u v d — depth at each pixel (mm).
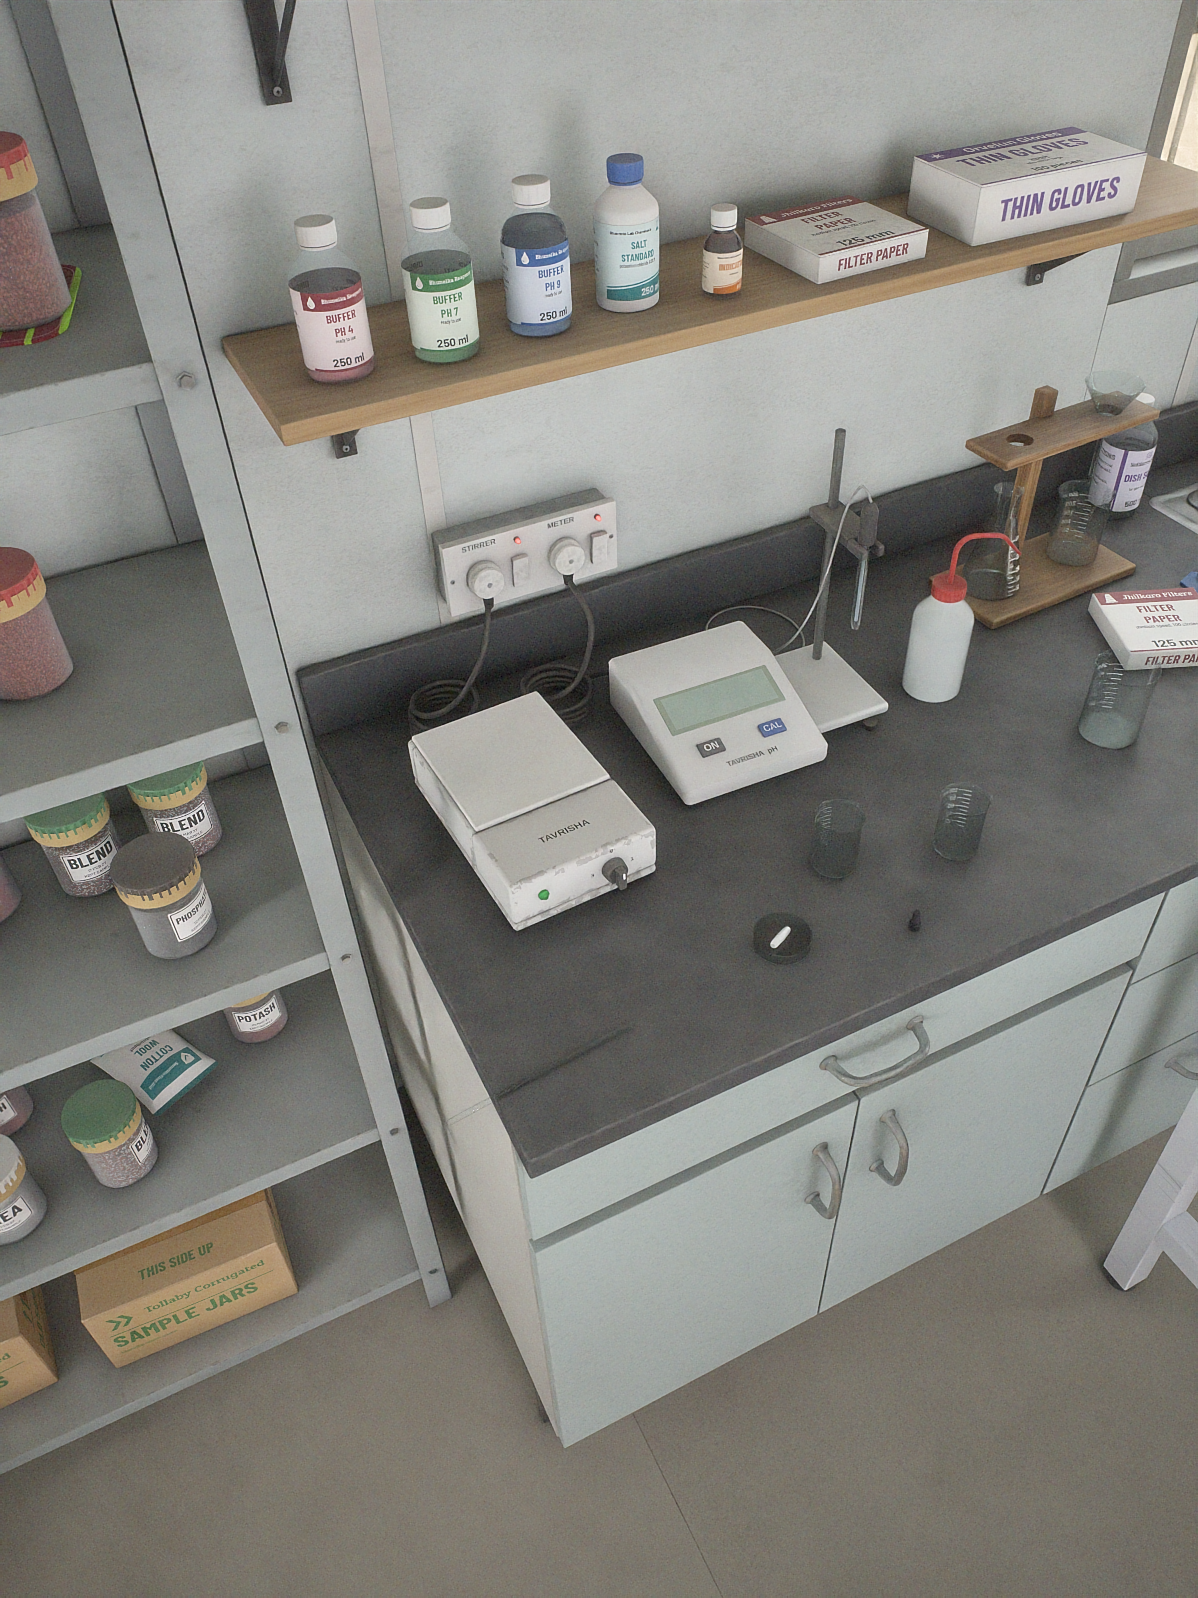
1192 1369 1749
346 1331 1837
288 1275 1721
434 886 1310
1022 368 1685
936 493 1723
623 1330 1455
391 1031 1903
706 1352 1621
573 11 1152
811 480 1640
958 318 1582
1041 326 1653
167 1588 1597
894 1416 1718
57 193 1057
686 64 1228
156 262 810
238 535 954
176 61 1037
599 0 1156
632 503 1531
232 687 1103
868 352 1551
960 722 1476
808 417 1572
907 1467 1669
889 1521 1622
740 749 1396
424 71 1126
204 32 1033
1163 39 1460
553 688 1548
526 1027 1170
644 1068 1130
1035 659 1562
